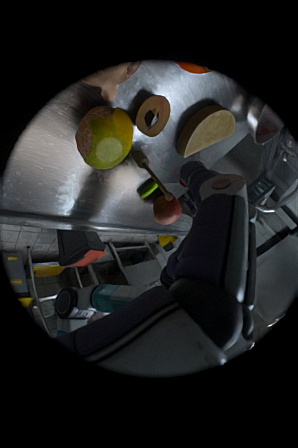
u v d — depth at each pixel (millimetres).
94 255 1330
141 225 467
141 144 228
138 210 384
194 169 61
